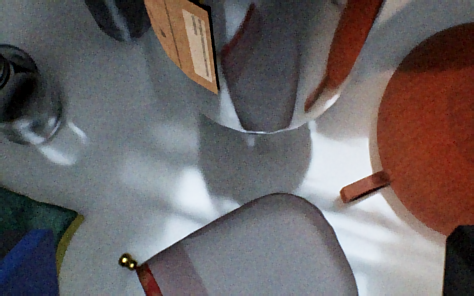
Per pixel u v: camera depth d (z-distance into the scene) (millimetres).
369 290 458
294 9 207
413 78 433
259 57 246
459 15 487
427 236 463
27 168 473
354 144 473
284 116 323
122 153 474
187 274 452
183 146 474
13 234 126
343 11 220
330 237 456
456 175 414
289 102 302
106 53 485
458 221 427
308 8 208
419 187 429
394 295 457
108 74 483
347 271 452
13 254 115
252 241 453
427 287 458
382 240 463
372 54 483
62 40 487
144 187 470
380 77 481
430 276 459
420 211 440
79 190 470
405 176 434
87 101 480
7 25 489
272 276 450
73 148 475
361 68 482
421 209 438
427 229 464
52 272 129
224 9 212
